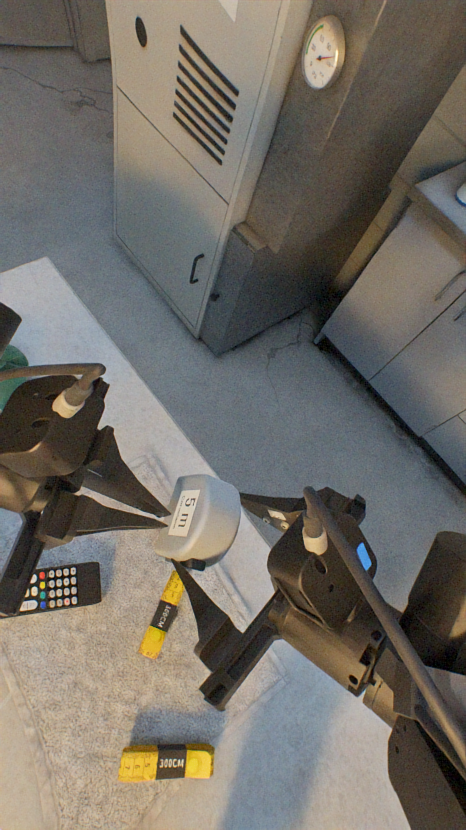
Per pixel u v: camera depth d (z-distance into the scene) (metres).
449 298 1.311
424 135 1.416
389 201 1.626
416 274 1.355
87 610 0.507
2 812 0.435
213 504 0.321
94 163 2.056
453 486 1.761
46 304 0.670
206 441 1.590
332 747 0.510
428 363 1.490
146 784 0.455
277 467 1.613
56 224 1.849
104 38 2.345
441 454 1.652
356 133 1.002
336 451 1.702
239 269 1.342
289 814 0.479
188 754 0.453
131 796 0.450
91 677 0.480
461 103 1.312
